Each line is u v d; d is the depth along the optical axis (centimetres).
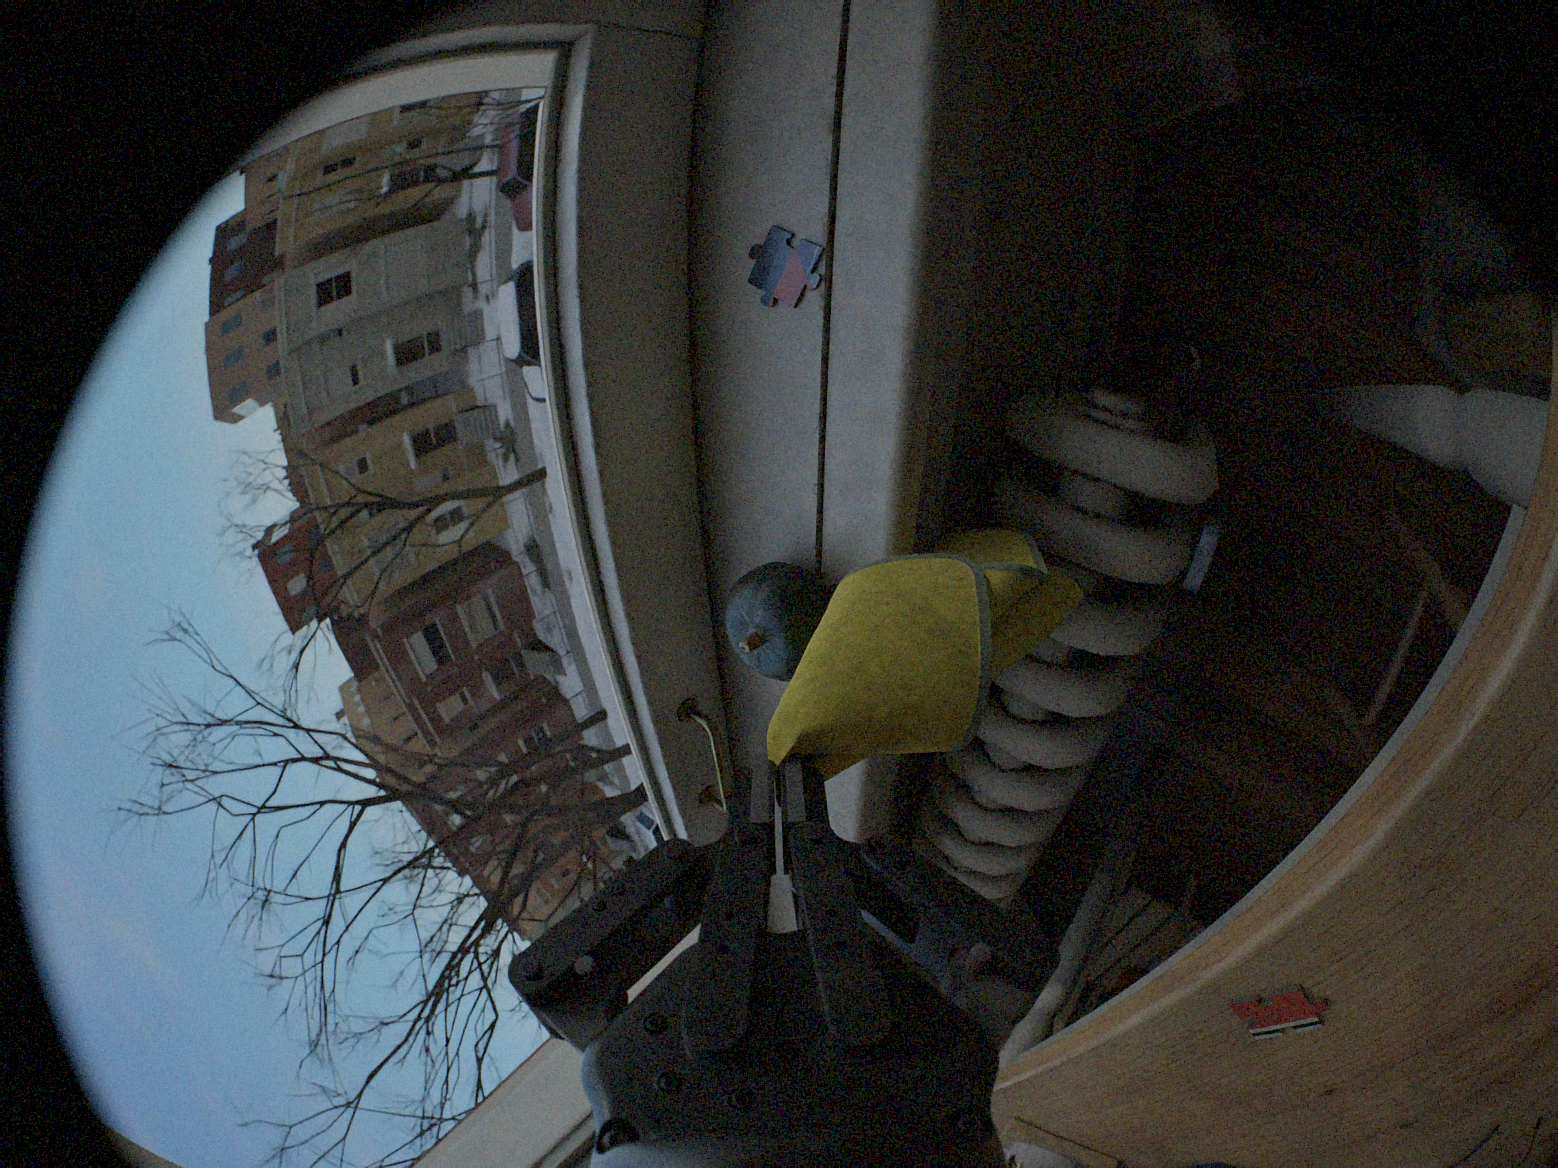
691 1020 8.3
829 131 11.9
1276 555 57.5
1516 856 5.5
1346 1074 13.2
